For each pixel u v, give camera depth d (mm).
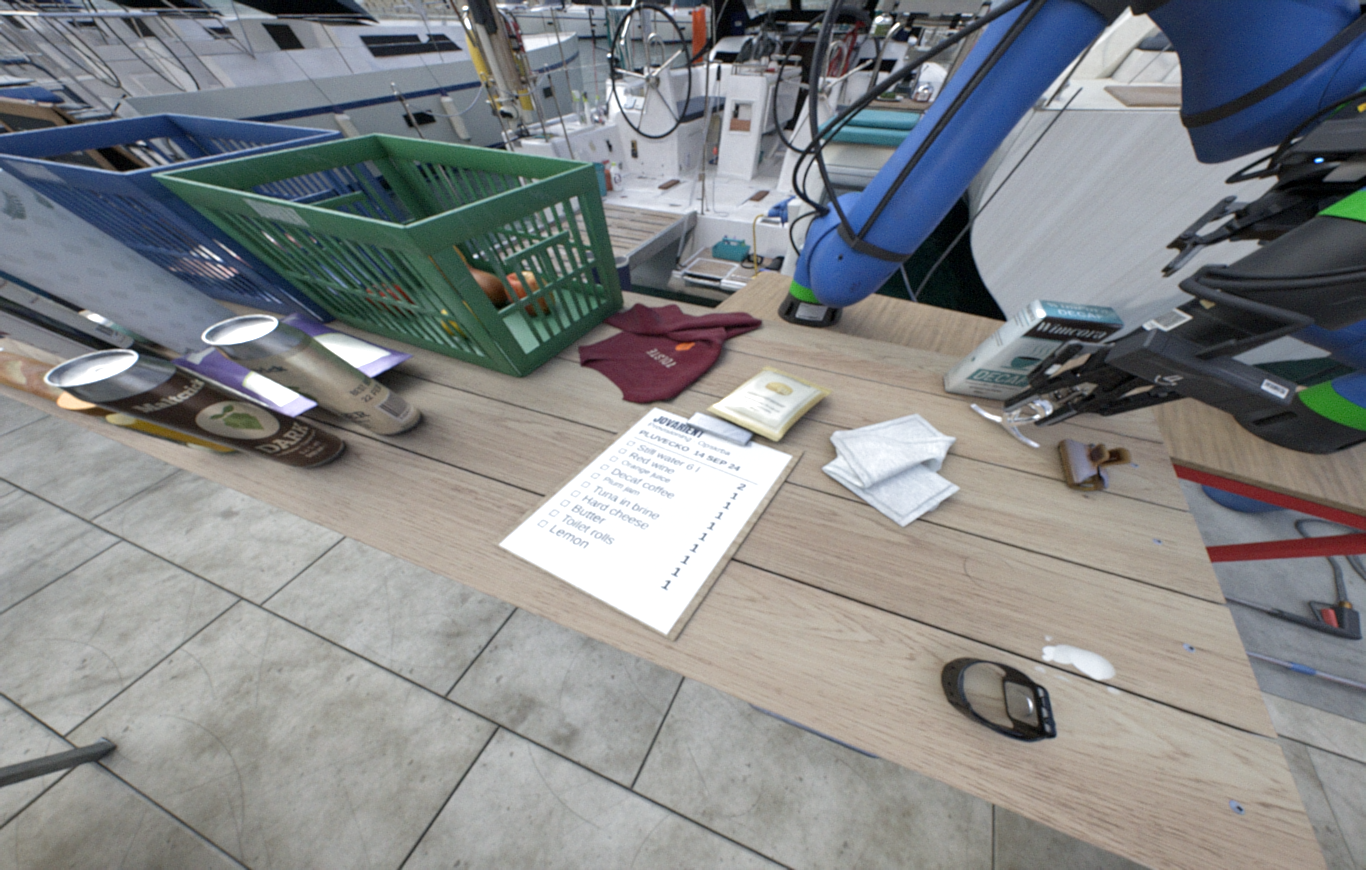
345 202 477
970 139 339
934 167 362
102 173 358
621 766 826
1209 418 586
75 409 295
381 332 516
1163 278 2216
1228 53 358
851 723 251
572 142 3030
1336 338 482
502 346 418
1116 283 2322
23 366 409
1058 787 232
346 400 339
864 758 839
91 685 910
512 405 445
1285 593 1086
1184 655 280
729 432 401
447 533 337
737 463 387
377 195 502
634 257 2464
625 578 308
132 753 829
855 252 456
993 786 232
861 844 753
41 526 1178
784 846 750
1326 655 982
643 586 304
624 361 498
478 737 854
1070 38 277
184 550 1133
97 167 1438
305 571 1096
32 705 883
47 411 428
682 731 866
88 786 794
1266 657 931
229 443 311
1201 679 270
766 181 3569
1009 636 287
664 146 3393
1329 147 307
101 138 497
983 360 406
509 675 934
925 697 261
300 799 785
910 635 287
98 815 766
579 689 917
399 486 368
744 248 2971
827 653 278
